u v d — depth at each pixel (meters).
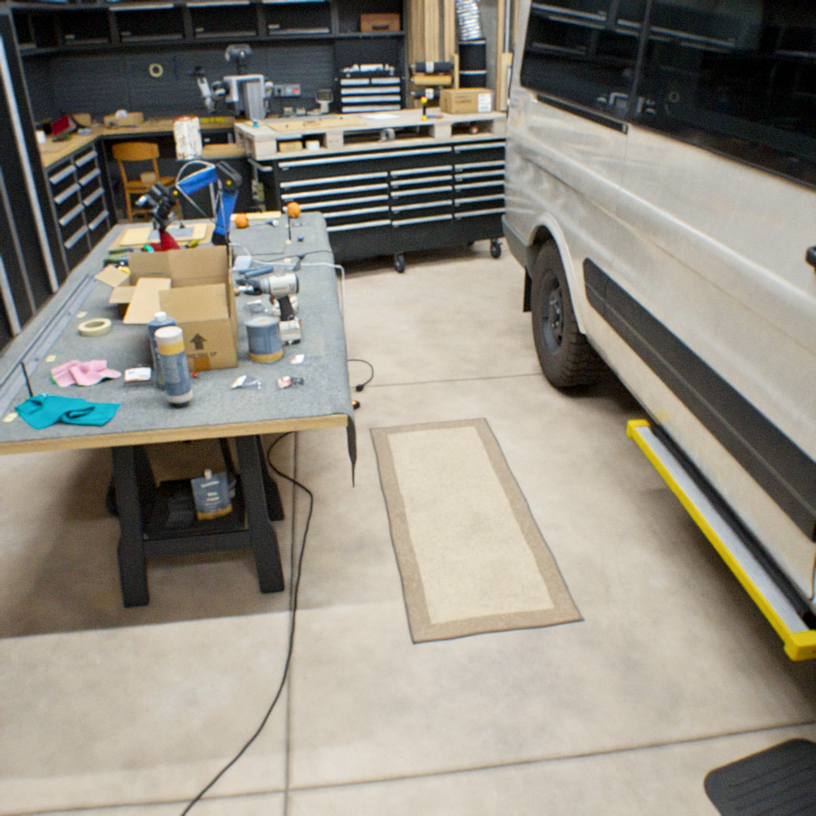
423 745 2.057
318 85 7.188
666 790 1.909
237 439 2.474
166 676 2.293
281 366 2.396
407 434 3.571
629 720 2.109
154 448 3.520
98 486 3.242
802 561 1.835
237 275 3.244
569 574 2.672
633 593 2.575
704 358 2.220
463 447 3.454
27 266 4.847
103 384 2.312
